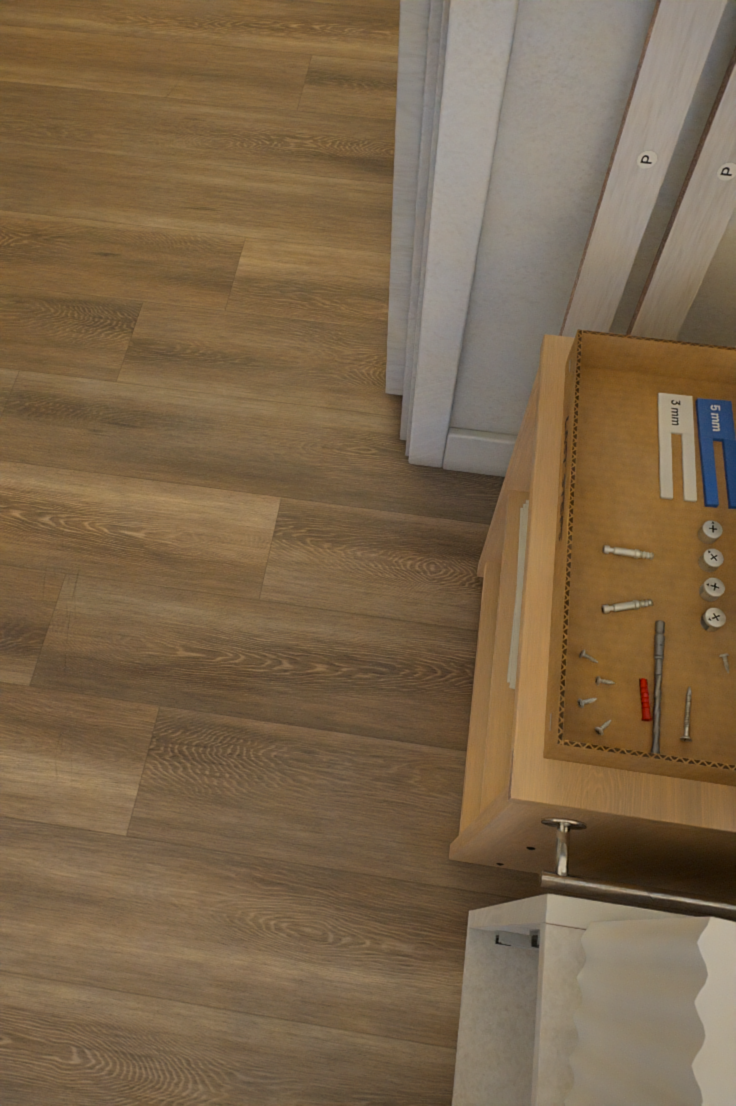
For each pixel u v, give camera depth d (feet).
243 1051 3.037
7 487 4.038
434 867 3.303
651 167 2.234
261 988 3.123
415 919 3.223
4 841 3.346
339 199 4.852
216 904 3.247
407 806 3.402
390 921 3.220
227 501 4.004
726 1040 0.965
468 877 3.287
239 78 5.303
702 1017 0.974
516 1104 2.509
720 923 1.017
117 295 4.547
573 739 1.869
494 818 2.146
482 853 2.933
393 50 5.418
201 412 4.222
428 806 3.402
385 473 4.069
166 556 3.881
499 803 2.085
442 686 3.616
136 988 3.124
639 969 1.233
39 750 3.500
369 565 3.860
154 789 3.432
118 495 4.019
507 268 2.890
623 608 1.985
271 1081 2.997
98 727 3.541
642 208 2.340
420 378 3.452
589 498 2.130
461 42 2.147
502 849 2.732
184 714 3.565
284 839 3.348
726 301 2.877
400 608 3.770
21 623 3.741
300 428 4.180
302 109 5.179
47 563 3.866
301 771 3.462
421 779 3.448
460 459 3.965
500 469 3.993
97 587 3.815
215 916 3.228
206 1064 3.020
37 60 5.379
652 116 2.118
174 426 4.186
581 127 2.364
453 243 2.764
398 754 3.492
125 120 5.139
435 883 3.278
